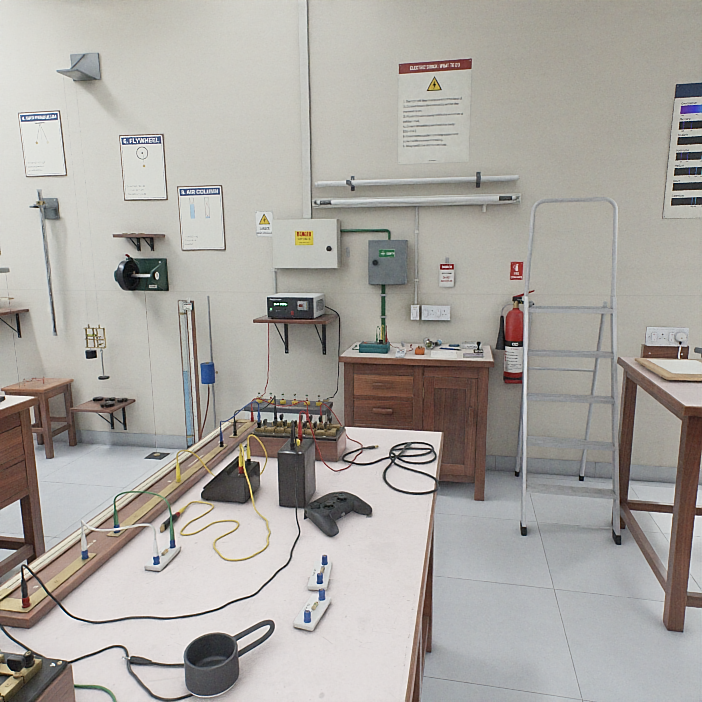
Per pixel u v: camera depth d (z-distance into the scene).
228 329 3.861
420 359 3.125
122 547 1.226
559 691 1.866
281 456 1.380
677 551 2.094
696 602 2.127
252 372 3.884
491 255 3.436
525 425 2.935
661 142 3.153
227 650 0.876
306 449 1.395
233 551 1.205
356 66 3.391
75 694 0.829
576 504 3.187
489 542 2.785
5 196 4.005
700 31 3.027
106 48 3.670
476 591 2.395
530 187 3.324
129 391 4.099
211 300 3.846
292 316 3.428
